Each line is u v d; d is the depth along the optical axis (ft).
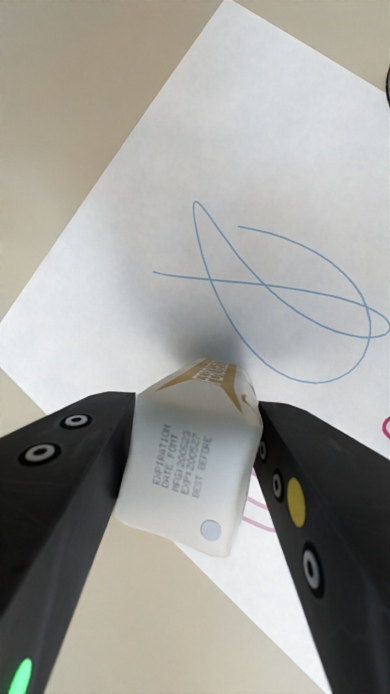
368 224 0.490
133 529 0.600
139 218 0.578
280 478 0.221
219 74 0.537
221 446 0.216
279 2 0.512
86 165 0.601
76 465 0.173
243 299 0.538
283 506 0.212
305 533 0.172
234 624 0.559
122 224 0.586
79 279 0.610
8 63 0.635
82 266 0.607
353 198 0.494
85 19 0.593
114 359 0.597
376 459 0.205
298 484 0.186
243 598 0.553
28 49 0.623
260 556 0.544
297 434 0.234
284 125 0.515
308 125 0.506
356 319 0.498
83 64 0.596
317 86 0.501
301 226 0.513
